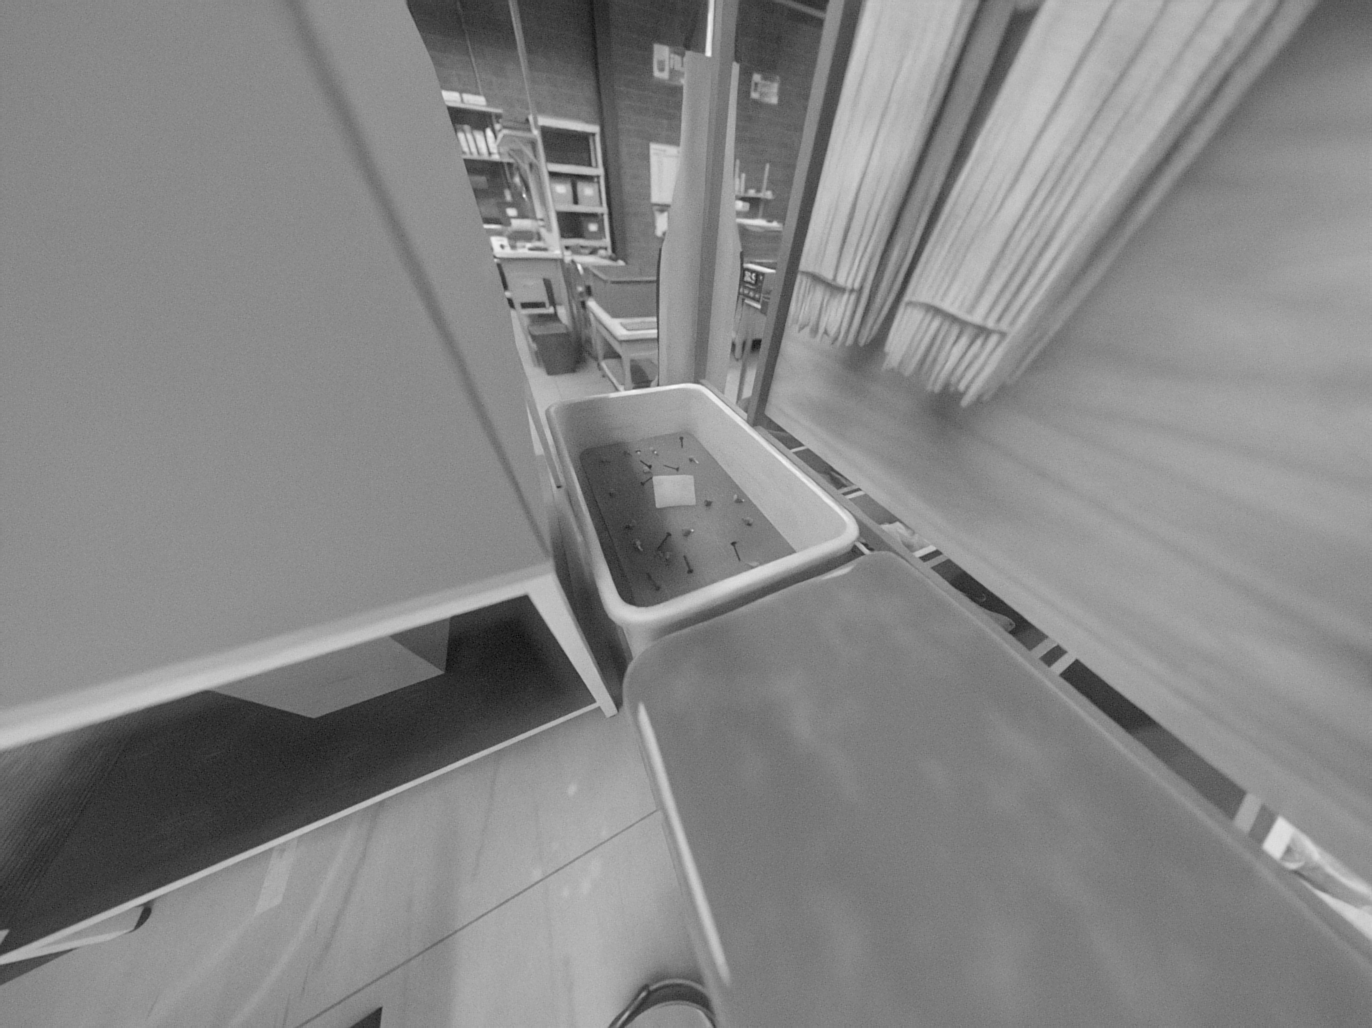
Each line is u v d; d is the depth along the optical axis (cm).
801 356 80.7
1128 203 30.5
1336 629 30.5
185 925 74.6
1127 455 38.9
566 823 90.1
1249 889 32.9
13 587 22.1
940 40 33.9
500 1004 69.6
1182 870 34.0
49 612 23.9
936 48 34.3
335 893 79.1
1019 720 43.6
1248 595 34.2
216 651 31.6
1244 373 31.1
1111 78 25.7
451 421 25.8
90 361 17.0
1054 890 33.3
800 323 61.7
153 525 22.8
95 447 19.2
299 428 22.4
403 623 41.0
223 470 22.3
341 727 84.0
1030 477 47.5
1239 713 36.8
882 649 50.1
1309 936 30.9
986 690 46.1
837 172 46.8
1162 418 35.9
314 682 76.1
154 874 65.0
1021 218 32.8
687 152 86.3
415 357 22.2
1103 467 40.9
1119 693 83.5
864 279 49.8
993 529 53.6
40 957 70.4
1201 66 22.6
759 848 33.4
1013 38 37.9
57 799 87.5
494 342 45.7
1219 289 31.1
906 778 39.2
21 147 12.9
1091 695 88.5
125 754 77.8
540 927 77.1
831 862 33.5
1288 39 25.8
